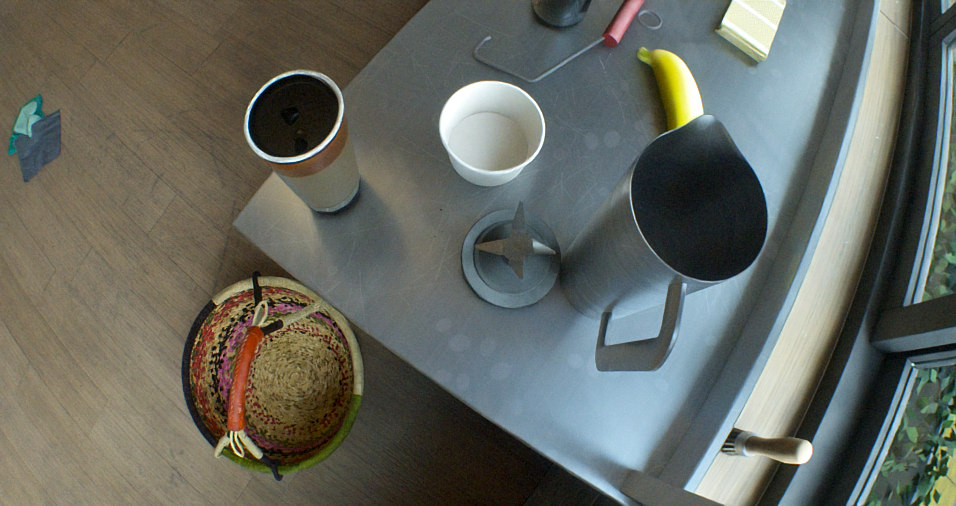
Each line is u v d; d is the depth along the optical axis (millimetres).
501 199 518
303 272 492
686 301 506
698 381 490
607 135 540
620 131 542
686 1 593
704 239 381
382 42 1507
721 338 500
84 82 1440
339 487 1231
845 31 614
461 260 484
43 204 1337
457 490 1247
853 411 499
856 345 517
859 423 496
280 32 1502
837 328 561
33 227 1318
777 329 444
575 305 486
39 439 1173
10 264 1284
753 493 512
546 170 527
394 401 1288
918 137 595
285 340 1300
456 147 519
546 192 522
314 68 1477
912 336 439
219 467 1217
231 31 1498
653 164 353
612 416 478
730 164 317
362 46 1501
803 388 542
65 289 1285
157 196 1366
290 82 374
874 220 598
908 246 522
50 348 1242
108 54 1467
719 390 468
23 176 1336
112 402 1228
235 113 1434
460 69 548
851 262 581
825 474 482
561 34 566
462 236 508
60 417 1198
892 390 465
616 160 535
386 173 518
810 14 613
